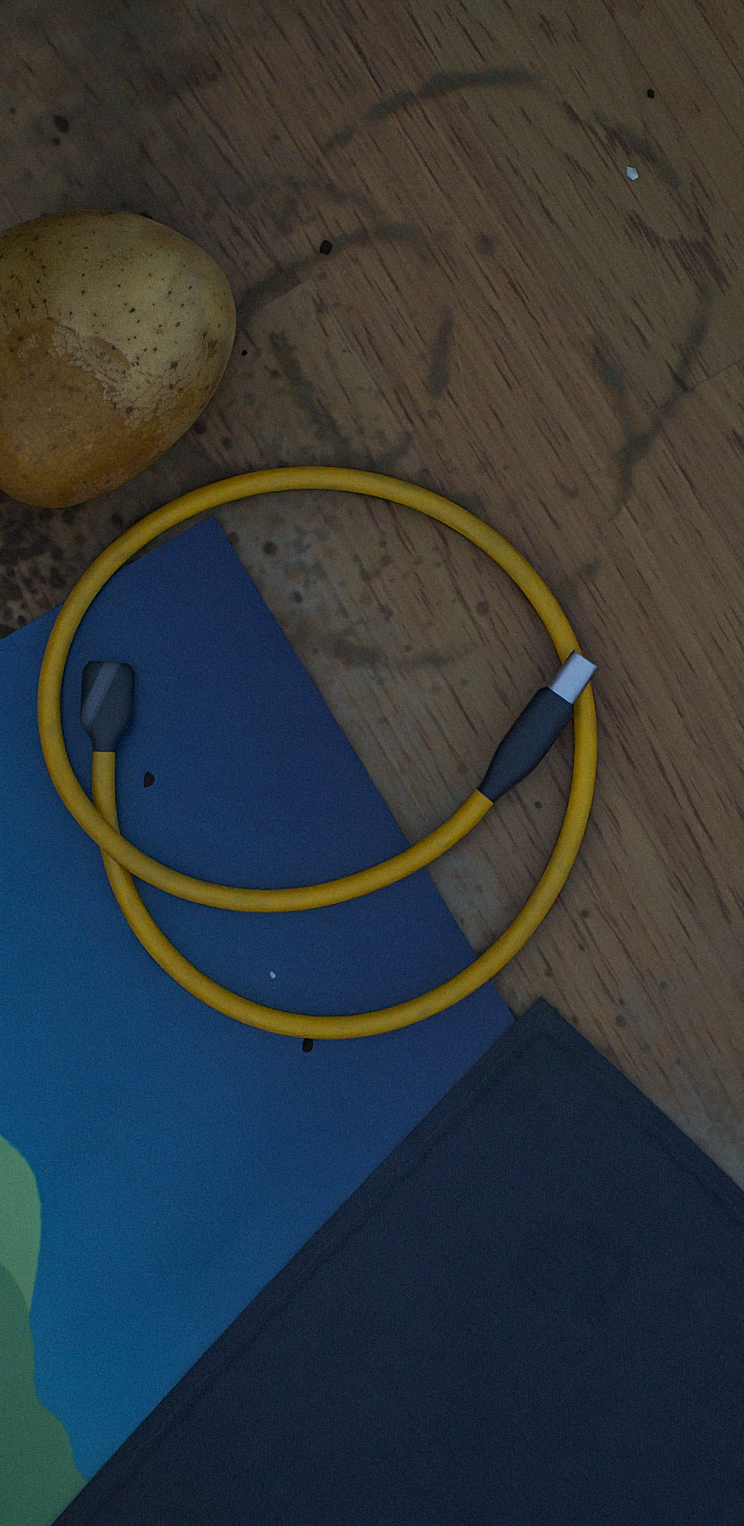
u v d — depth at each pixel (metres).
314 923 1.102
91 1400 1.092
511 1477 1.090
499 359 1.115
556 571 1.111
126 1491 1.089
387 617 1.110
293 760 1.105
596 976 1.103
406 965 1.101
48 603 1.110
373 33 1.121
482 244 1.117
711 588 1.111
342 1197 1.097
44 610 1.110
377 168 1.119
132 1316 1.094
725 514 1.112
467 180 1.119
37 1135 1.097
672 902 1.105
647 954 1.103
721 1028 1.102
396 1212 1.095
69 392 1.051
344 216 1.118
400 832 1.104
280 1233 1.096
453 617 1.110
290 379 1.114
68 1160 1.097
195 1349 1.094
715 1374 1.092
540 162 1.119
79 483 1.063
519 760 1.095
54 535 1.111
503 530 1.112
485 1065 1.098
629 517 1.112
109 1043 1.099
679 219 1.118
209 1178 1.097
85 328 1.054
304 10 1.122
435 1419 1.091
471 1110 1.097
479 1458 1.090
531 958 1.103
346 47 1.121
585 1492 1.090
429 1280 1.094
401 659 1.109
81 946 1.101
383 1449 1.090
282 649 1.107
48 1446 1.092
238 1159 1.097
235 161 1.119
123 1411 1.092
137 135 1.119
